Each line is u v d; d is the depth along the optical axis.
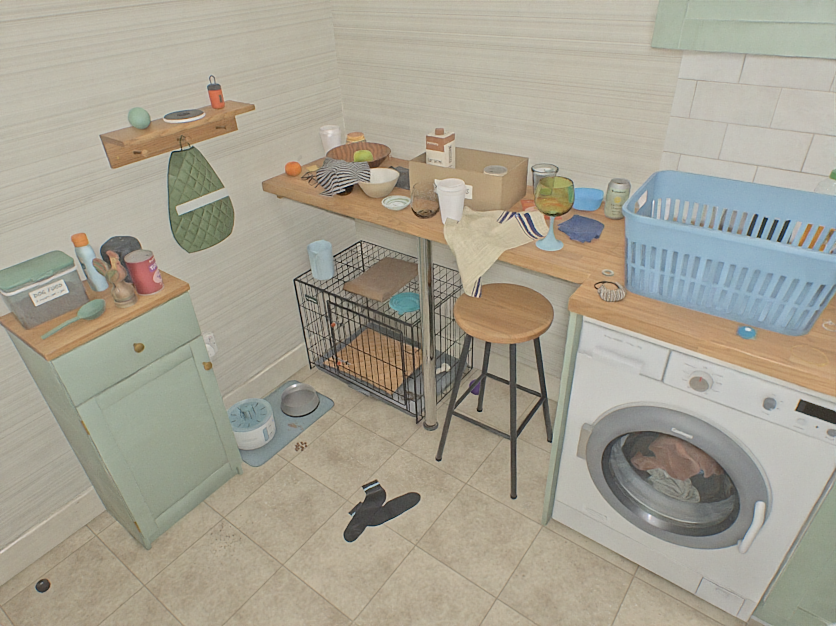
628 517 1.571
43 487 1.787
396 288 2.180
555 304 2.131
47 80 1.449
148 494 1.748
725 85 1.453
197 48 1.744
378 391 2.431
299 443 2.212
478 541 1.819
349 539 1.840
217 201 1.911
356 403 2.390
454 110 1.997
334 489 2.018
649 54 1.535
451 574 1.728
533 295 1.821
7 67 1.373
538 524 1.862
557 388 2.308
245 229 2.114
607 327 1.370
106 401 1.528
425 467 2.084
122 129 1.626
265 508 1.962
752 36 1.121
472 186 1.744
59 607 1.692
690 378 1.272
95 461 1.652
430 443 2.182
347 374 2.536
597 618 1.598
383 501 1.959
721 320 1.237
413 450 2.156
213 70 1.810
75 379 1.438
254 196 2.100
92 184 1.620
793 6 1.066
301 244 2.376
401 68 2.049
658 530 1.530
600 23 1.573
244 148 1.998
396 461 2.114
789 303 1.140
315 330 2.625
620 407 1.474
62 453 1.804
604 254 1.513
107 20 1.518
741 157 1.509
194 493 1.899
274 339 2.424
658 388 1.365
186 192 1.807
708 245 1.167
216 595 1.704
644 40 1.526
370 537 1.848
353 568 1.759
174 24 1.665
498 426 2.242
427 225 1.714
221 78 1.842
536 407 1.973
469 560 1.765
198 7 1.706
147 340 1.571
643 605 1.622
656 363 1.331
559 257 1.509
